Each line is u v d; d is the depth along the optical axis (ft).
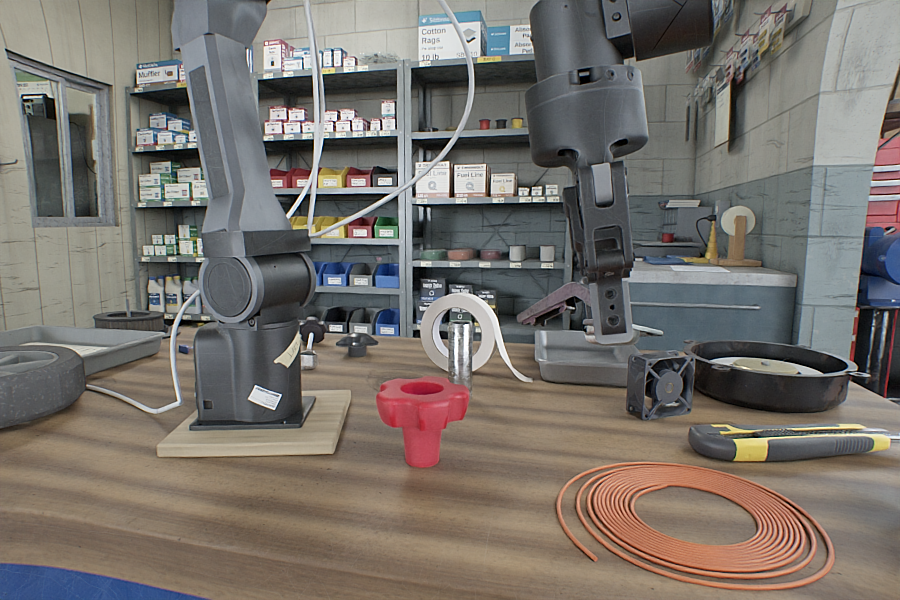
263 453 1.404
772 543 0.998
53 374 1.619
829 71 4.756
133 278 11.071
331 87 10.828
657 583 0.894
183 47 1.458
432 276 11.149
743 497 1.165
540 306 1.356
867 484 1.233
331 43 10.927
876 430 1.428
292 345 1.550
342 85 10.678
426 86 10.560
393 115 9.654
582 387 2.022
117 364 2.297
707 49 8.162
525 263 9.220
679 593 0.865
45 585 1.281
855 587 0.887
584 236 0.993
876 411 1.732
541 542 1.024
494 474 1.306
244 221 1.446
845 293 4.984
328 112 9.996
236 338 1.492
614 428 1.609
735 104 7.299
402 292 9.794
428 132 9.280
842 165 4.836
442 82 10.457
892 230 5.854
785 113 5.551
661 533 1.034
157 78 10.459
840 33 4.706
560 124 1.067
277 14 11.099
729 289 5.381
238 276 1.421
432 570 0.940
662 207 9.263
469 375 1.847
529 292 10.731
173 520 1.090
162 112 10.953
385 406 1.274
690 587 0.879
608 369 2.003
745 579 0.894
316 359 2.261
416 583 0.919
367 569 0.944
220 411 1.530
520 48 8.822
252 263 1.415
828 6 4.810
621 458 1.399
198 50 1.438
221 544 1.012
